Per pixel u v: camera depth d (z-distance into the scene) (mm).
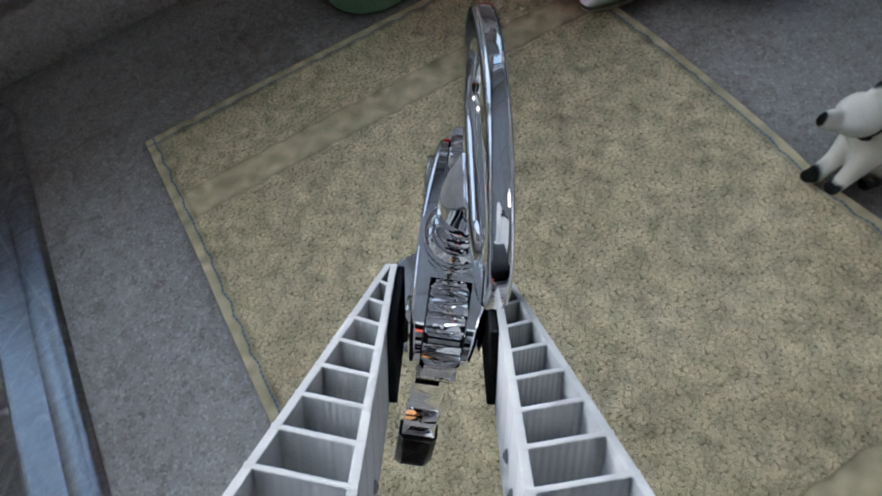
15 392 330
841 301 285
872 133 271
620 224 322
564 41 392
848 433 257
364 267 333
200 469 296
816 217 308
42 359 336
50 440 313
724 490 254
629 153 343
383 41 417
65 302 357
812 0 384
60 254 375
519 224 331
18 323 351
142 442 308
